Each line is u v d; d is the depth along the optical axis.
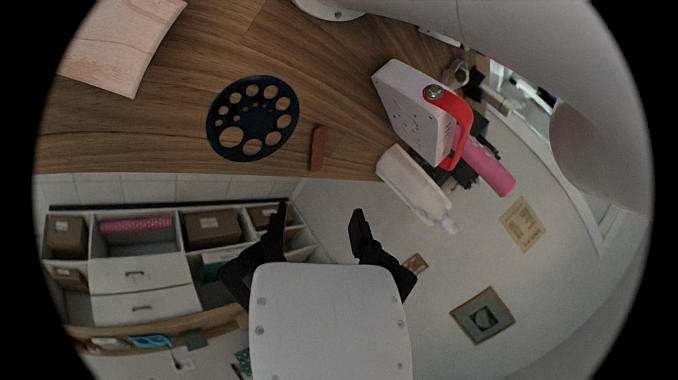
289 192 1.949
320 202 1.724
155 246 1.000
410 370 0.072
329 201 1.660
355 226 0.181
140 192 0.802
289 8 0.121
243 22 0.109
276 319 0.084
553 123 0.080
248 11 0.103
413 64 0.277
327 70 0.207
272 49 0.149
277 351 0.069
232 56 0.130
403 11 0.076
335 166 0.383
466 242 1.003
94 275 0.283
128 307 0.381
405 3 0.067
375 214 1.395
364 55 0.216
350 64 0.217
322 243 1.720
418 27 0.212
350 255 1.533
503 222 0.861
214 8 0.082
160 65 0.086
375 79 0.244
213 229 1.173
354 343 0.080
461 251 1.020
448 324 1.018
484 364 0.766
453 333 0.983
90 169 0.071
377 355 0.076
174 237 1.153
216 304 1.067
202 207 1.194
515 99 3.589
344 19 0.150
